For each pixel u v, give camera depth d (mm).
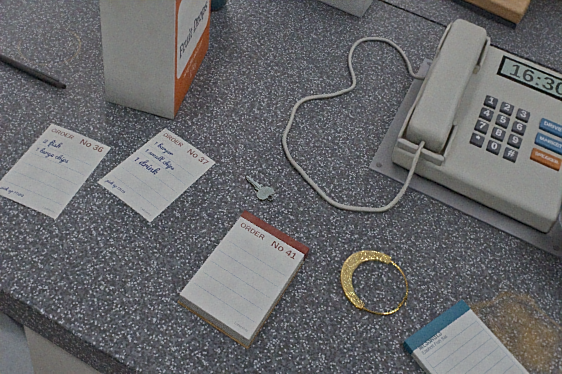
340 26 995
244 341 609
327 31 981
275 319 635
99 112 798
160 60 754
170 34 730
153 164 750
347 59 940
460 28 848
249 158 779
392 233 729
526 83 847
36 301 614
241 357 603
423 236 732
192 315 626
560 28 1077
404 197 769
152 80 774
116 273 646
